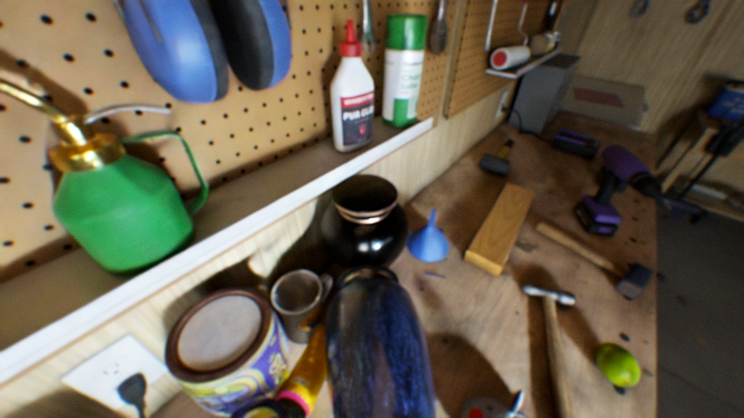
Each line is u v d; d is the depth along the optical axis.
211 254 0.268
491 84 0.999
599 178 1.017
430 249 0.696
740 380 1.311
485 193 0.944
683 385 1.290
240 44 0.252
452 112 0.827
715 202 2.102
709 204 1.945
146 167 0.229
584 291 0.647
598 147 1.168
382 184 0.504
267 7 0.237
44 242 0.241
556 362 0.498
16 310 0.211
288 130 0.396
